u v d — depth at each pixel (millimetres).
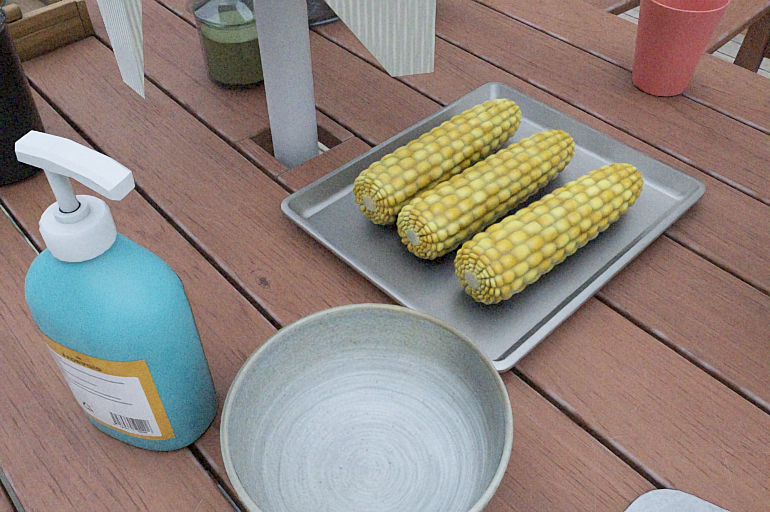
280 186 611
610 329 496
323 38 793
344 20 426
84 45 784
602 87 718
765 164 627
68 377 402
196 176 620
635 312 507
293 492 397
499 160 555
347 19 426
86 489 414
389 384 441
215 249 555
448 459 410
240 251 553
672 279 530
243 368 388
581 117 680
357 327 429
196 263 544
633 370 471
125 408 397
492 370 386
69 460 427
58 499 409
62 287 349
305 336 419
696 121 675
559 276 530
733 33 975
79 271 345
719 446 431
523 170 554
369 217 561
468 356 404
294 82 595
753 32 1149
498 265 474
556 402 458
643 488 412
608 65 748
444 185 535
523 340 485
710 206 588
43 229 334
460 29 806
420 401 434
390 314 422
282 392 421
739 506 404
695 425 442
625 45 778
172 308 366
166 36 798
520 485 414
